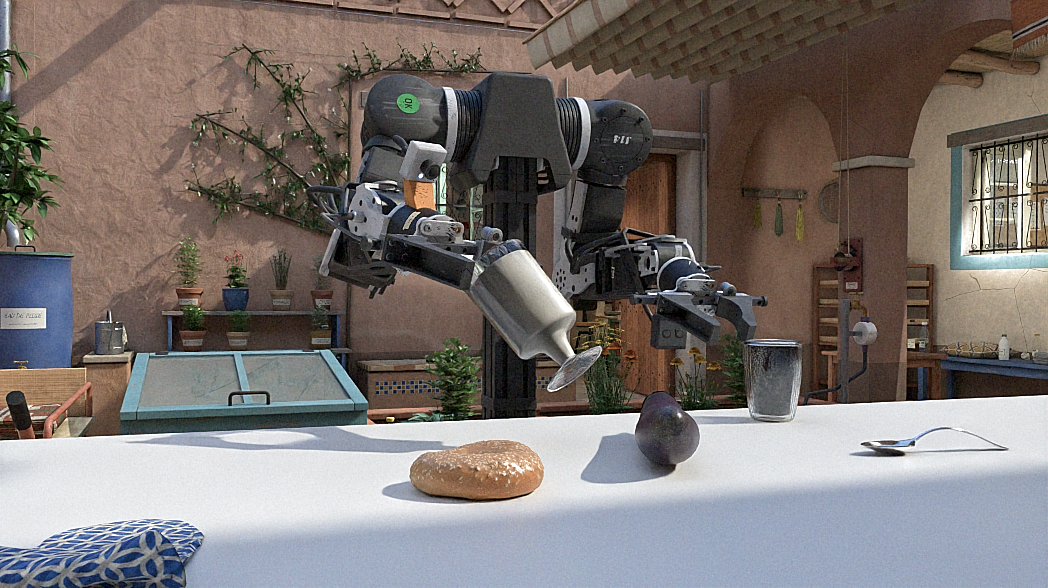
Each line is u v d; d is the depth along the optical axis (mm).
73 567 366
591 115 1267
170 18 6032
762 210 7640
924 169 7794
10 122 3484
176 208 6056
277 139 6276
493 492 564
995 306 7103
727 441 800
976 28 5046
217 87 6139
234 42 6174
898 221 5751
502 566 434
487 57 6794
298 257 6333
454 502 565
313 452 737
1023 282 6864
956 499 579
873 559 448
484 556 450
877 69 5617
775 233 7619
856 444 787
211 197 6131
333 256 1030
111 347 5549
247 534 489
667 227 7666
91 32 5870
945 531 501
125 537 467
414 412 3304
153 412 2379
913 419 944
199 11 6095
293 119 6311
